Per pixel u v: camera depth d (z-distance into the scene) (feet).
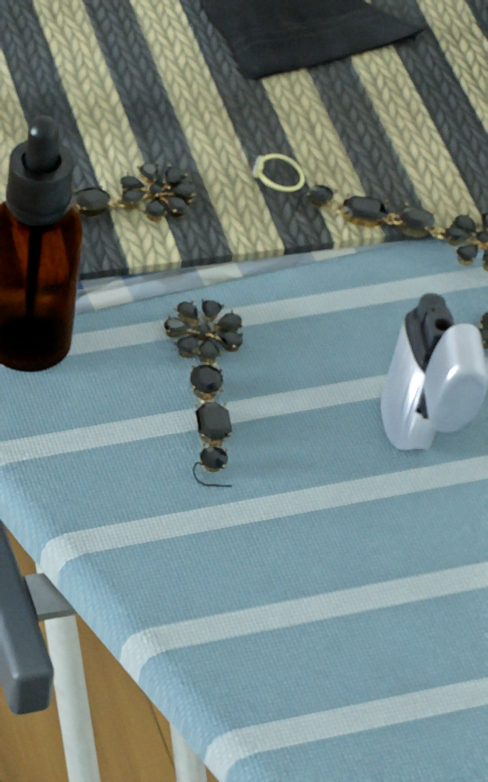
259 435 2.509
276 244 2.690
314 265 2.692
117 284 2.651
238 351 2.592
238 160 2.785
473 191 2.770
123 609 2.344
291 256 2.697
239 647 2.316
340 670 2.304
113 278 2.657
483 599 2.374
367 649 2.323
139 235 2.688
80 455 2.476
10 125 2.806
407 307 2.653
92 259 2.657
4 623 2.480
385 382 2.531
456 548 2.417
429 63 2.928
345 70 2.910
